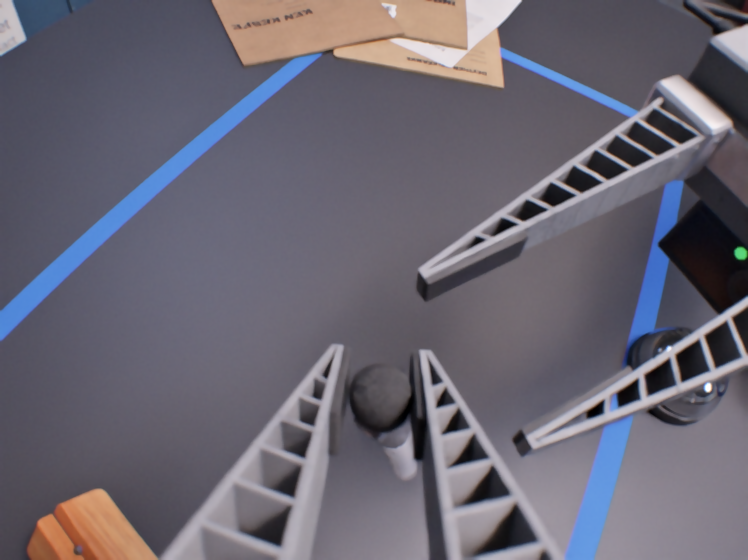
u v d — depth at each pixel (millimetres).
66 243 413
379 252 451
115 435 336
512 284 451
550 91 626
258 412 359
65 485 313
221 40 596
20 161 455
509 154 547
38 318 373
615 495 358
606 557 333
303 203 470
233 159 489
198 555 64
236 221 449
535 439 108
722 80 147
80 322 377
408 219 476
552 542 64
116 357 366
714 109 147
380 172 505
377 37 619
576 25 739
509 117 583
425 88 592
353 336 402
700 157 153
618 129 148
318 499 88
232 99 538
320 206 471
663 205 539
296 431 91
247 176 479
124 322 382
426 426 99
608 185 139
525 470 361
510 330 425
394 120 552
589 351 424
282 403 365
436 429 92
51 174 451
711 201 172
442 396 111
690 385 111
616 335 436
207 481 329
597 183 142
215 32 604
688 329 400
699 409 375
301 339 395
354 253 446
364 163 509
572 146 571
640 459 376
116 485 319
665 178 156
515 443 117
